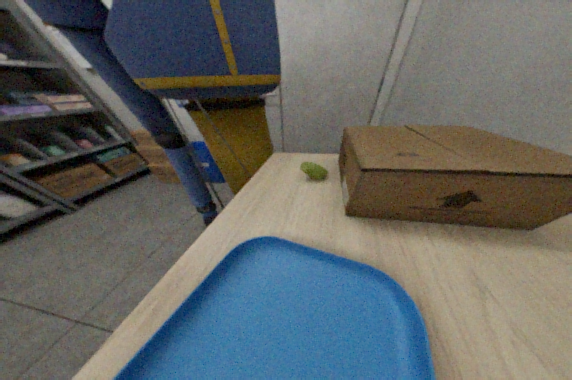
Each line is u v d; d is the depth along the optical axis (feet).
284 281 0.506
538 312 0.419
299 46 3.233
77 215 4.514
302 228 0.699
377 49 3.069
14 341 2.216
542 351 0.360
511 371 0.337
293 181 1.049
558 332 0.385
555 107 1.096
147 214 4.433
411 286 0.484
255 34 1.226
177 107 4.727
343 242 0.629
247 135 2.449
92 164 5.006
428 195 0.572
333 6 2.762
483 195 0.537
